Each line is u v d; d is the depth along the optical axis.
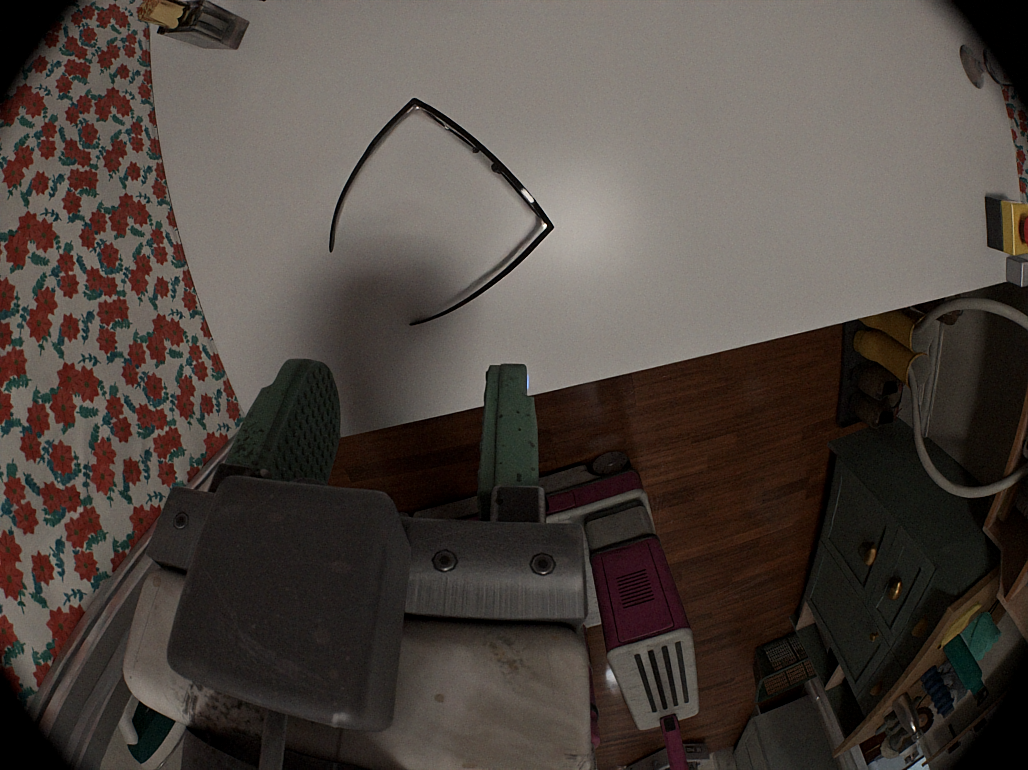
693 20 0.257
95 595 0.170
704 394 1.304
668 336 0.368
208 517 0.057
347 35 0.265
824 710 1.859
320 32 0.262
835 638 1.291
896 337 0.976
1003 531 0.609
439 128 0.303
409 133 0.304
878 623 0.988
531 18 0.264
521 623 0.072
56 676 0.101
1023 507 0.566
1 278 0.128
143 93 0.250
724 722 2.343
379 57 0.276
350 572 0.054
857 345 1.193
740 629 1.812
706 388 1.296
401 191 0.322
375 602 0.053
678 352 0.373
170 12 0.161
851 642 1.161
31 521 0.136
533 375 0.382
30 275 0.155
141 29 0.217
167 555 0.071
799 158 0.300
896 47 0.230
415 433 1.358
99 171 0.215
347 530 0.058
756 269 0.342
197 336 0.346
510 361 0.378
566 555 0.079
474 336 0.369
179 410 0.307
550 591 0.074
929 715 0.715
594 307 0.359
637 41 0.270
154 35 0.234
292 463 0.112
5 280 0.132
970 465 0.907
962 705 0.650
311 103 0.289
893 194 0.302
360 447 1.381
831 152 0.294
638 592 0.868
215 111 0.282
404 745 0.052
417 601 0.072
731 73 0.275
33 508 0.141
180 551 0.072
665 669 0.789
